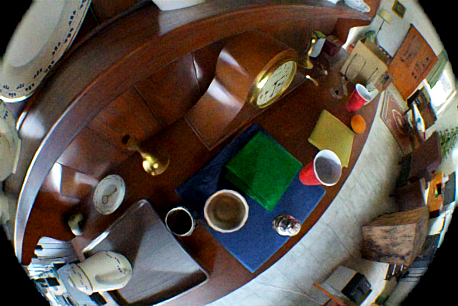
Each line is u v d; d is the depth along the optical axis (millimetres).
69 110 50
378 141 1348
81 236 284
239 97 337
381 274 551
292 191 358
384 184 1112
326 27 546
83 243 274
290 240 307
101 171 347
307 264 906
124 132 268
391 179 1118
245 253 300
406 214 500
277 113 452
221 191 298
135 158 403
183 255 292
